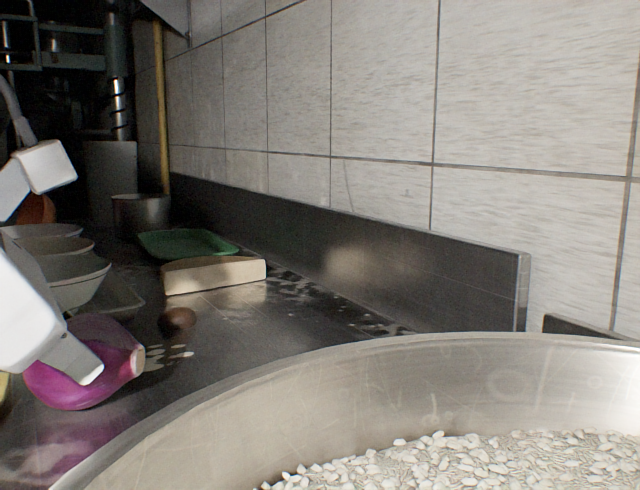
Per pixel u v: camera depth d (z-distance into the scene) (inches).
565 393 11.27
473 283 18.61
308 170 30.34
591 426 11.12
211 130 44.00
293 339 20.74
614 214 15.09
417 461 10.00
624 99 14.55
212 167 44.64
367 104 24.85
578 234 16.11
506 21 17.68
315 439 10.17
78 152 72.78
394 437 10.99
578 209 16.04
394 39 22.73
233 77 38.80
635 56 14.19
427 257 20.59
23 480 12.26
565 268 16.60
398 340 11.35
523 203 17.75
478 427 11.37
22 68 56.05
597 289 15.74
